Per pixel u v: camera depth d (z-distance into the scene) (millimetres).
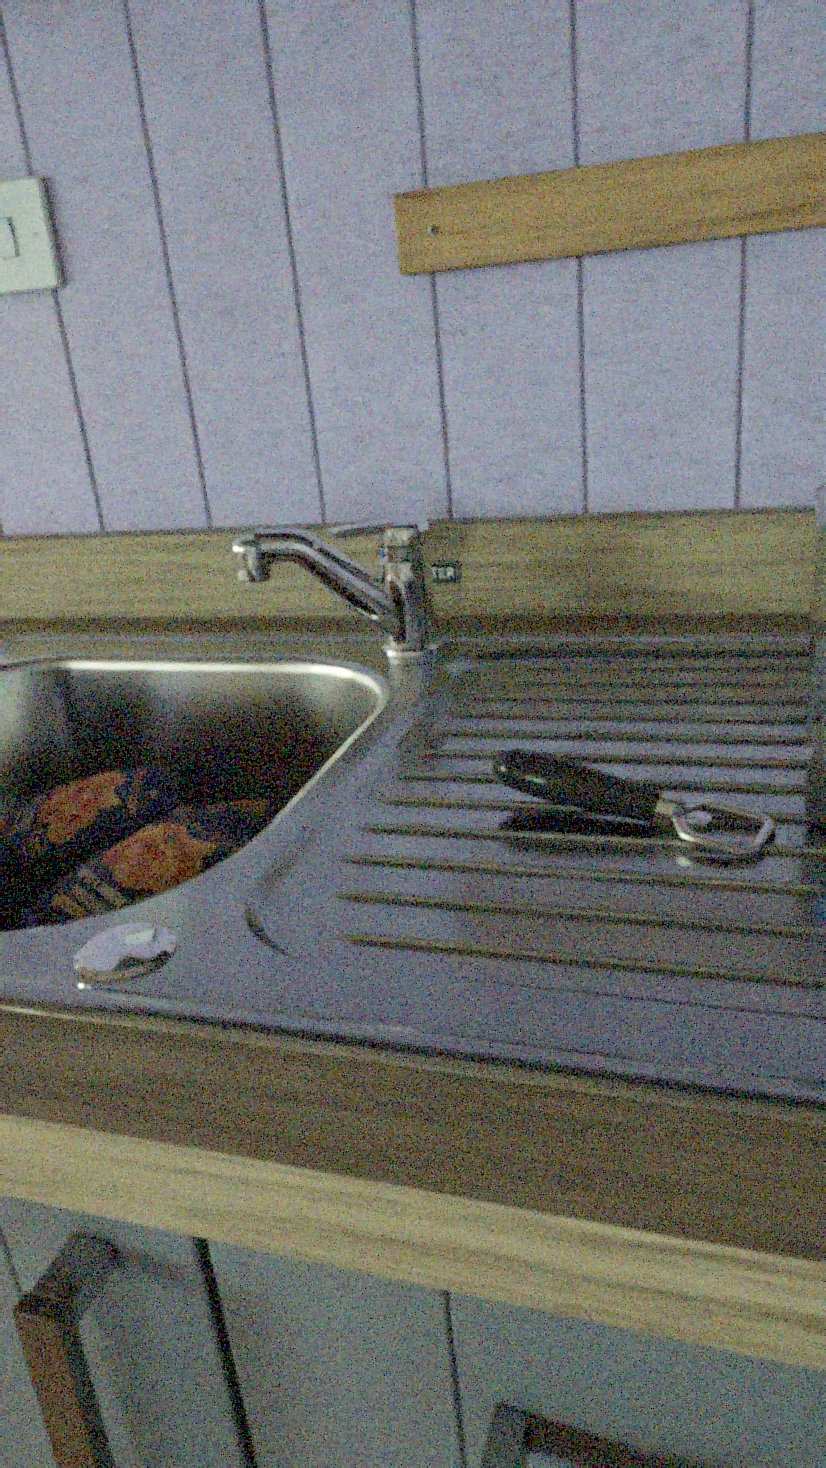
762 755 548
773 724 587
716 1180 279
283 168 785
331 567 733
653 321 743
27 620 995
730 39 666
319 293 809
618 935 401
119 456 919
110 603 960
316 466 866
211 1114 321
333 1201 297
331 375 831
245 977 389
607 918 413
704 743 571
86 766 886
